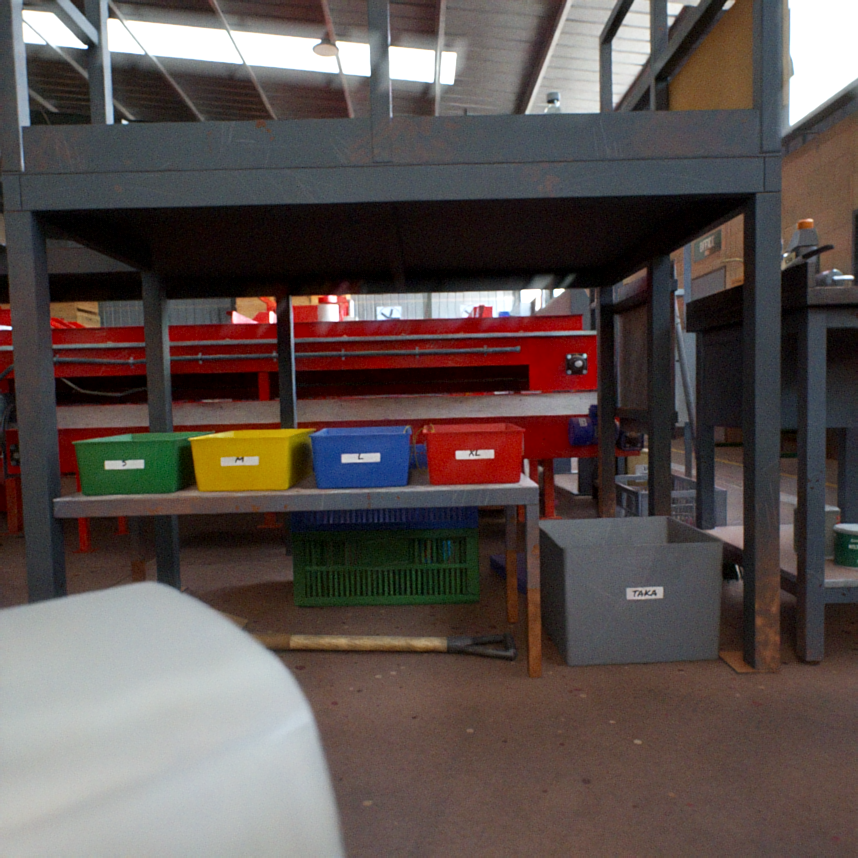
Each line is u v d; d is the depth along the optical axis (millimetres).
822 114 5620
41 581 1532
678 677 1557
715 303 1988
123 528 3428
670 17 8065
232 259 2443
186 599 367
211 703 260
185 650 296
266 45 9623
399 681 1577
